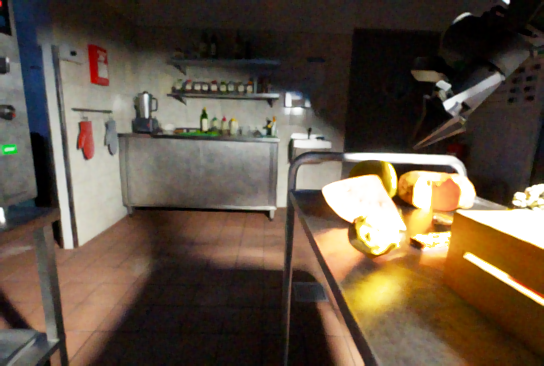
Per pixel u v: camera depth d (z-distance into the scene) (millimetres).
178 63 3059
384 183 624
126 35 2891
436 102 441
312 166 3434
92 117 2372
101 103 2494
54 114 2020
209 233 2621
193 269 1978
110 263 2020
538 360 231
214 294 1700
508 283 260
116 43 2707
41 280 1004
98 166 2481
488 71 418
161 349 1281
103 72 2394
